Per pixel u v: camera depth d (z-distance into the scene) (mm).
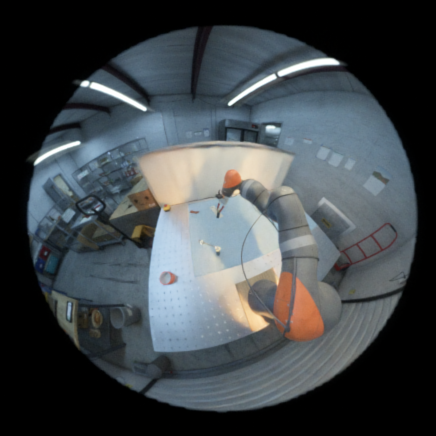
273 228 794
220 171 889
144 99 1102
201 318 348
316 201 1483
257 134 2459
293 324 105
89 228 957
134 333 420
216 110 2078
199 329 304
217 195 601
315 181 1392
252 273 535
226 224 822
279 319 137
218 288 473
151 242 1237
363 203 592
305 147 1318
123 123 1324
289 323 110
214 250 650
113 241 1094
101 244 1011
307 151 1317
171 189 860
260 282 453
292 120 1254
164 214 899
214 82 994
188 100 1610
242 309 386
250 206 1006
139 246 1010
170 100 1441
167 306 370
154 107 1426
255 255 623
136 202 883
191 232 754
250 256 618
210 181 941
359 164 506
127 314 455
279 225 293
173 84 892
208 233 752
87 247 919
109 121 1009
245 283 486
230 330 305
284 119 1412
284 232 268
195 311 373
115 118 1063
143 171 615
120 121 1224
